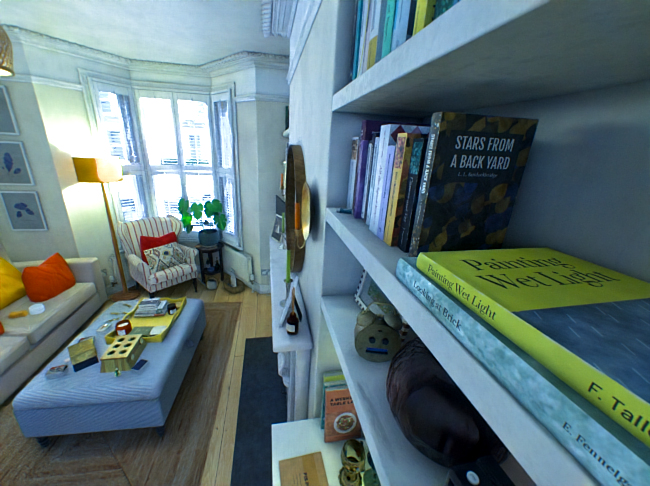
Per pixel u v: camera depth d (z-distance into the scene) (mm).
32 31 2334
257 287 3673
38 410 1586
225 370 2391
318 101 962
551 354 195
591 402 174
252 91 2901
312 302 1160
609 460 153
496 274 301
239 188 3454
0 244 2668
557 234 453
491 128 416
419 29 381
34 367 2211
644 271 349
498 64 311
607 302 252
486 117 408
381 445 492
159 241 3358
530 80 369
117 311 2359
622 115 368
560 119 446
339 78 754
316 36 981
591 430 162
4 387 1955
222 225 3427
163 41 2420
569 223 435
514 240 533
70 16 2004
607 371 169
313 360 1156
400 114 770
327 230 901
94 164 2737
